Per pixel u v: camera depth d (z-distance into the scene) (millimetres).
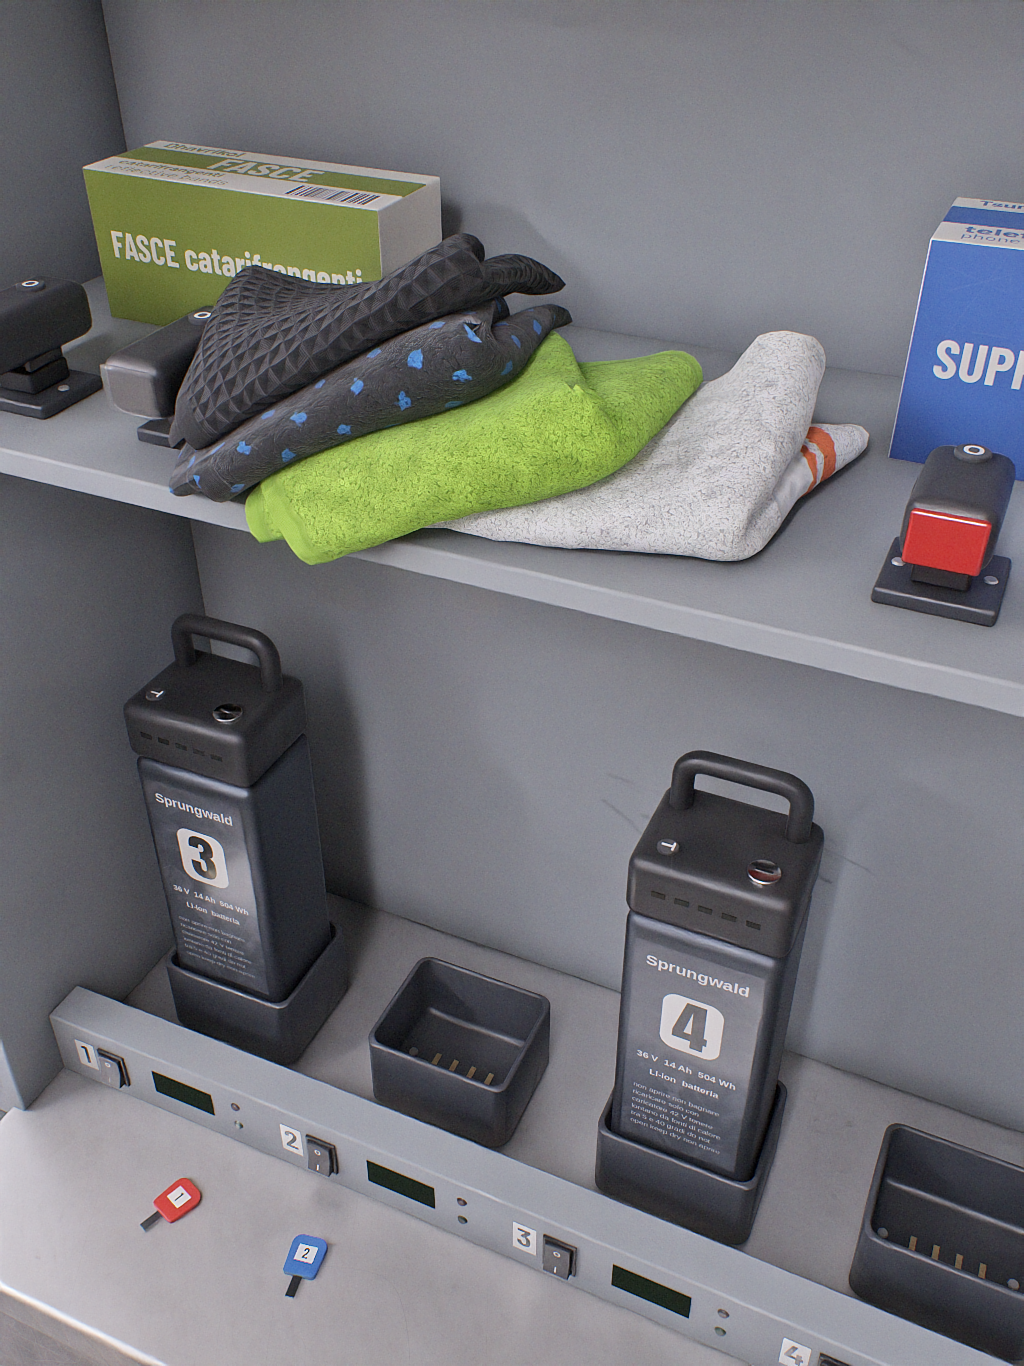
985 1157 921
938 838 903
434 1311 905
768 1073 854
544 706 990
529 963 1164
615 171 746
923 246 698
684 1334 890
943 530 494
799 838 791
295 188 730
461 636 987
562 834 1058
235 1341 888
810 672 873
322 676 1076
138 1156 1004
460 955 1172
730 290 755
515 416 550
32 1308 913
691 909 783
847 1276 927
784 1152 1008
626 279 778
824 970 1017
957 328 605
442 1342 888
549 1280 923
